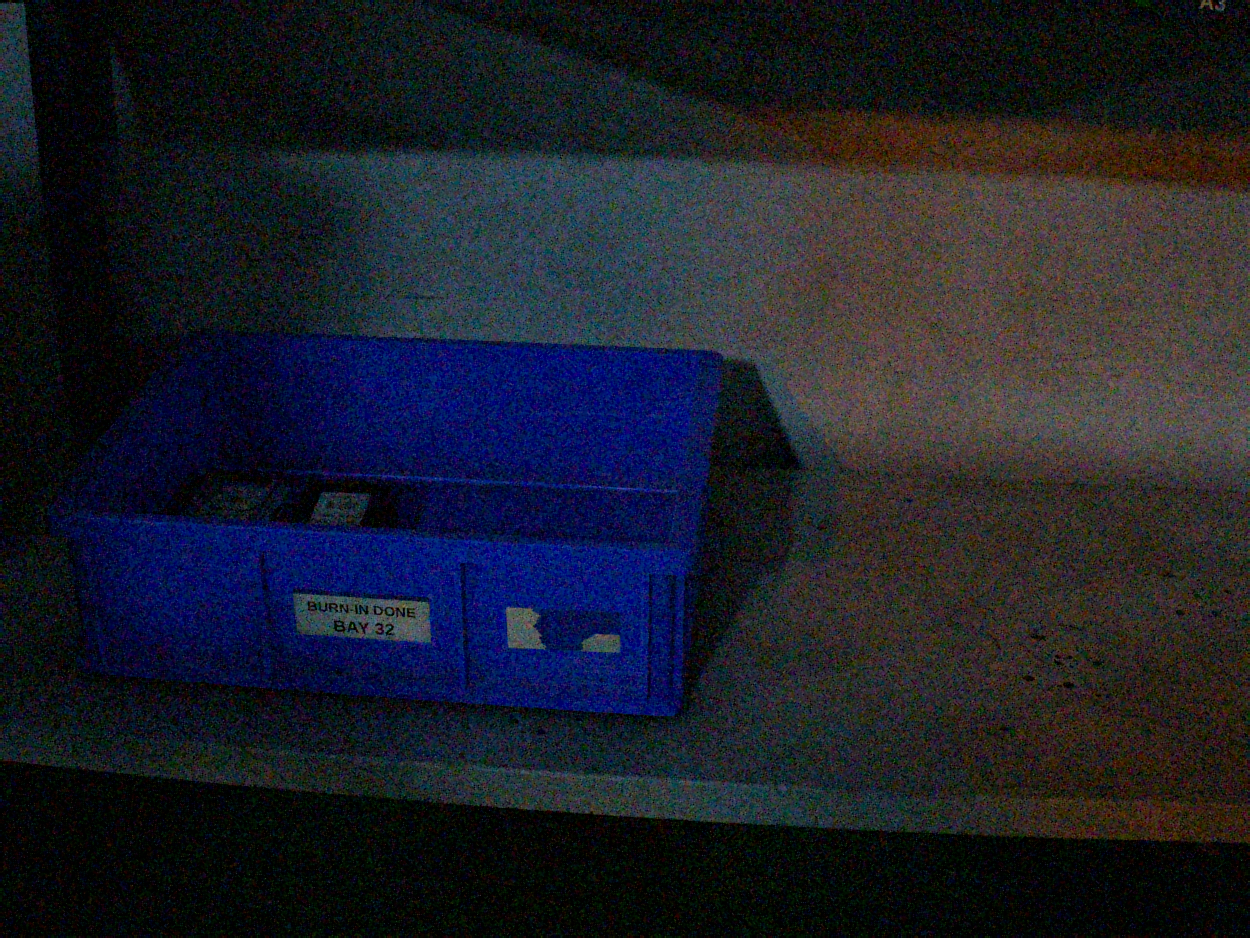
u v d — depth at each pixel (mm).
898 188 1332
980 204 1330
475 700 1113
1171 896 1400
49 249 1365
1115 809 1031
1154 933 1360
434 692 1114
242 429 1378
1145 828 1035
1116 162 1304
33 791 1521
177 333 1448
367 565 1087
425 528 1311
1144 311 1352
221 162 1379
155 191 1395
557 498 1354
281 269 1414
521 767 1065
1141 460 1407
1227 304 1342
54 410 1492
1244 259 1324
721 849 1468
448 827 1492
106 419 1426
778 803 1053
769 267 1371
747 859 1456
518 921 1386
